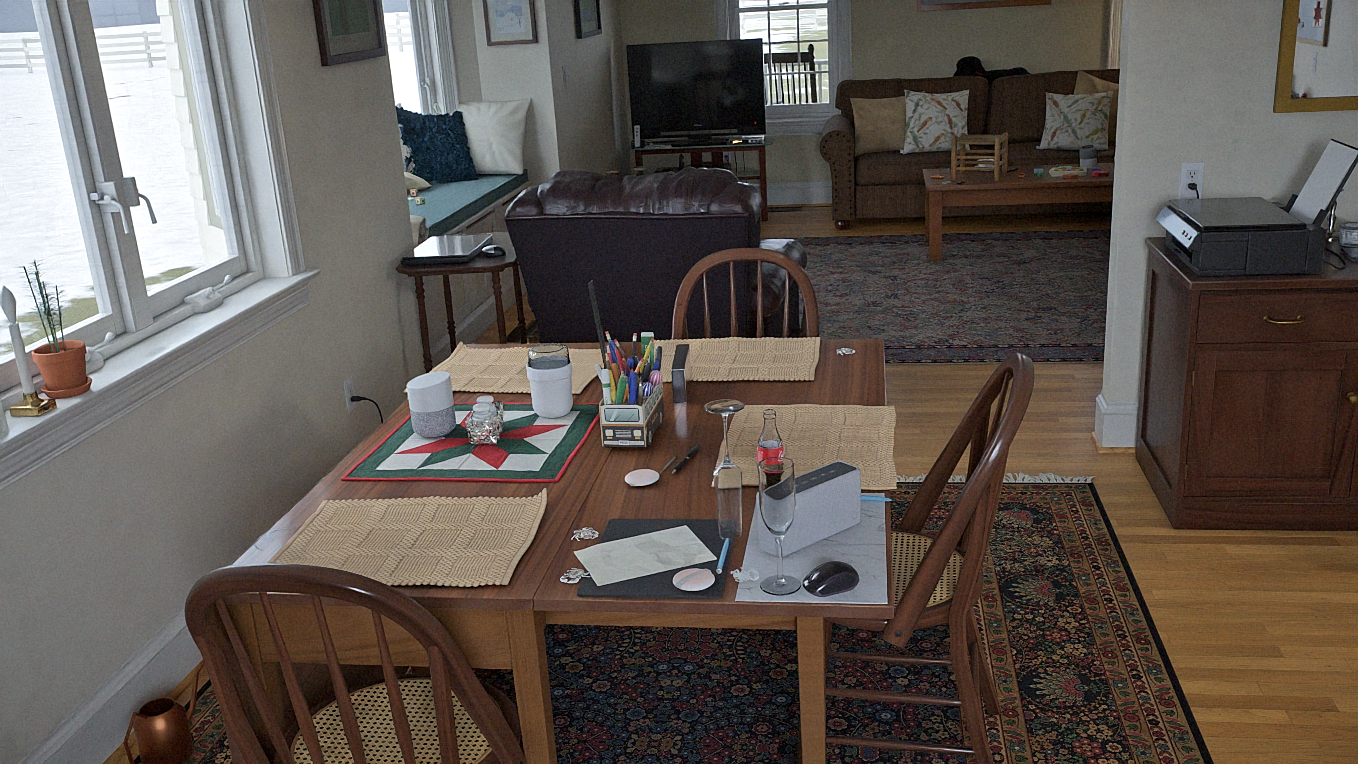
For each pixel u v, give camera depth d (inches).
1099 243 288.19
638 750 109.14
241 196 144.32
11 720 100.31
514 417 109.08
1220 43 150.18
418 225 198.69
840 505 82.16
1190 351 137.68
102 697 111.48
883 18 336.87
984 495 89.50
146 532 119.19
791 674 119.51
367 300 171.87
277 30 146.38
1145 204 157.66
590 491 92.55
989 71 332.21
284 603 79.75
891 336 226.08
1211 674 115.57
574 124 292.66
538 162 278.49
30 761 102.20
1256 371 137.67
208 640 72.60
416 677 89.62
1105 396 169.04
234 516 135.63
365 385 170.95
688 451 99.20
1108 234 296.76
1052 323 228.00
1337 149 138.25
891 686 116.53
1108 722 109.04
